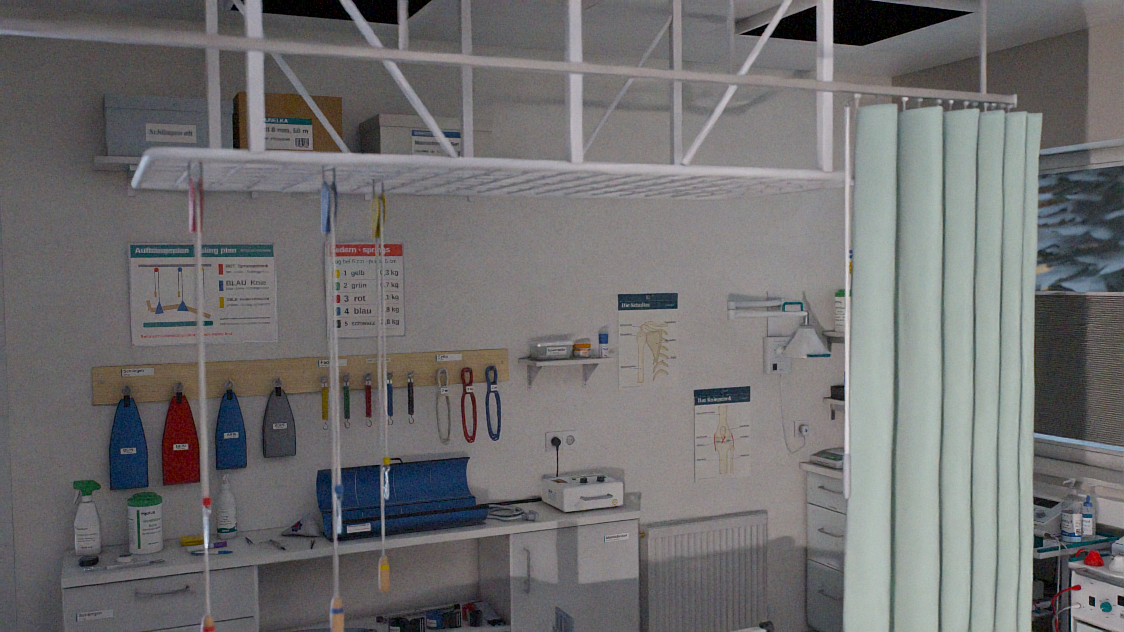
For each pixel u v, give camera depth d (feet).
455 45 13.914
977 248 8.694
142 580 11.412
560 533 13.432
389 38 13.551
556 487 13.891
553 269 14.621
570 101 7.864
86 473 12.301
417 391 13.894
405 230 13.739
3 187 11.833
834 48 14.626
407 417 13.853
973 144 8.435
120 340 12.392
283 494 13.236
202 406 7.306
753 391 16.061
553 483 14.026
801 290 16.349
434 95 13.825
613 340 15.048
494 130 14.185
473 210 14.109
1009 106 8.990
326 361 13.318
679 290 15.458
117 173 12.306
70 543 12.262
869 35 13.127
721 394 15.779
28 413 12.028
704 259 15.611
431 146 12.877
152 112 11.566
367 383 13.440
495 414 14.357
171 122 11.651
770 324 16.091
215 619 11.740
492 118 14.166
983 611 8.790
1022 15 12.786
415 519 12.751
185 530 12.775
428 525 12.904
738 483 16.018
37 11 11.900
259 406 13.073
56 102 12.016
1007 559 8.875
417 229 13.805
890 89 8.436
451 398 14.090
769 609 16.047
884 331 8.229
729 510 15.971
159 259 12.502
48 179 12.014
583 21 12.781
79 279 12.187
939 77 15.961
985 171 8.622
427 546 13.982
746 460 16.010
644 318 15.215
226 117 11.889
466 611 13.422
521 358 14.480
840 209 16.592
